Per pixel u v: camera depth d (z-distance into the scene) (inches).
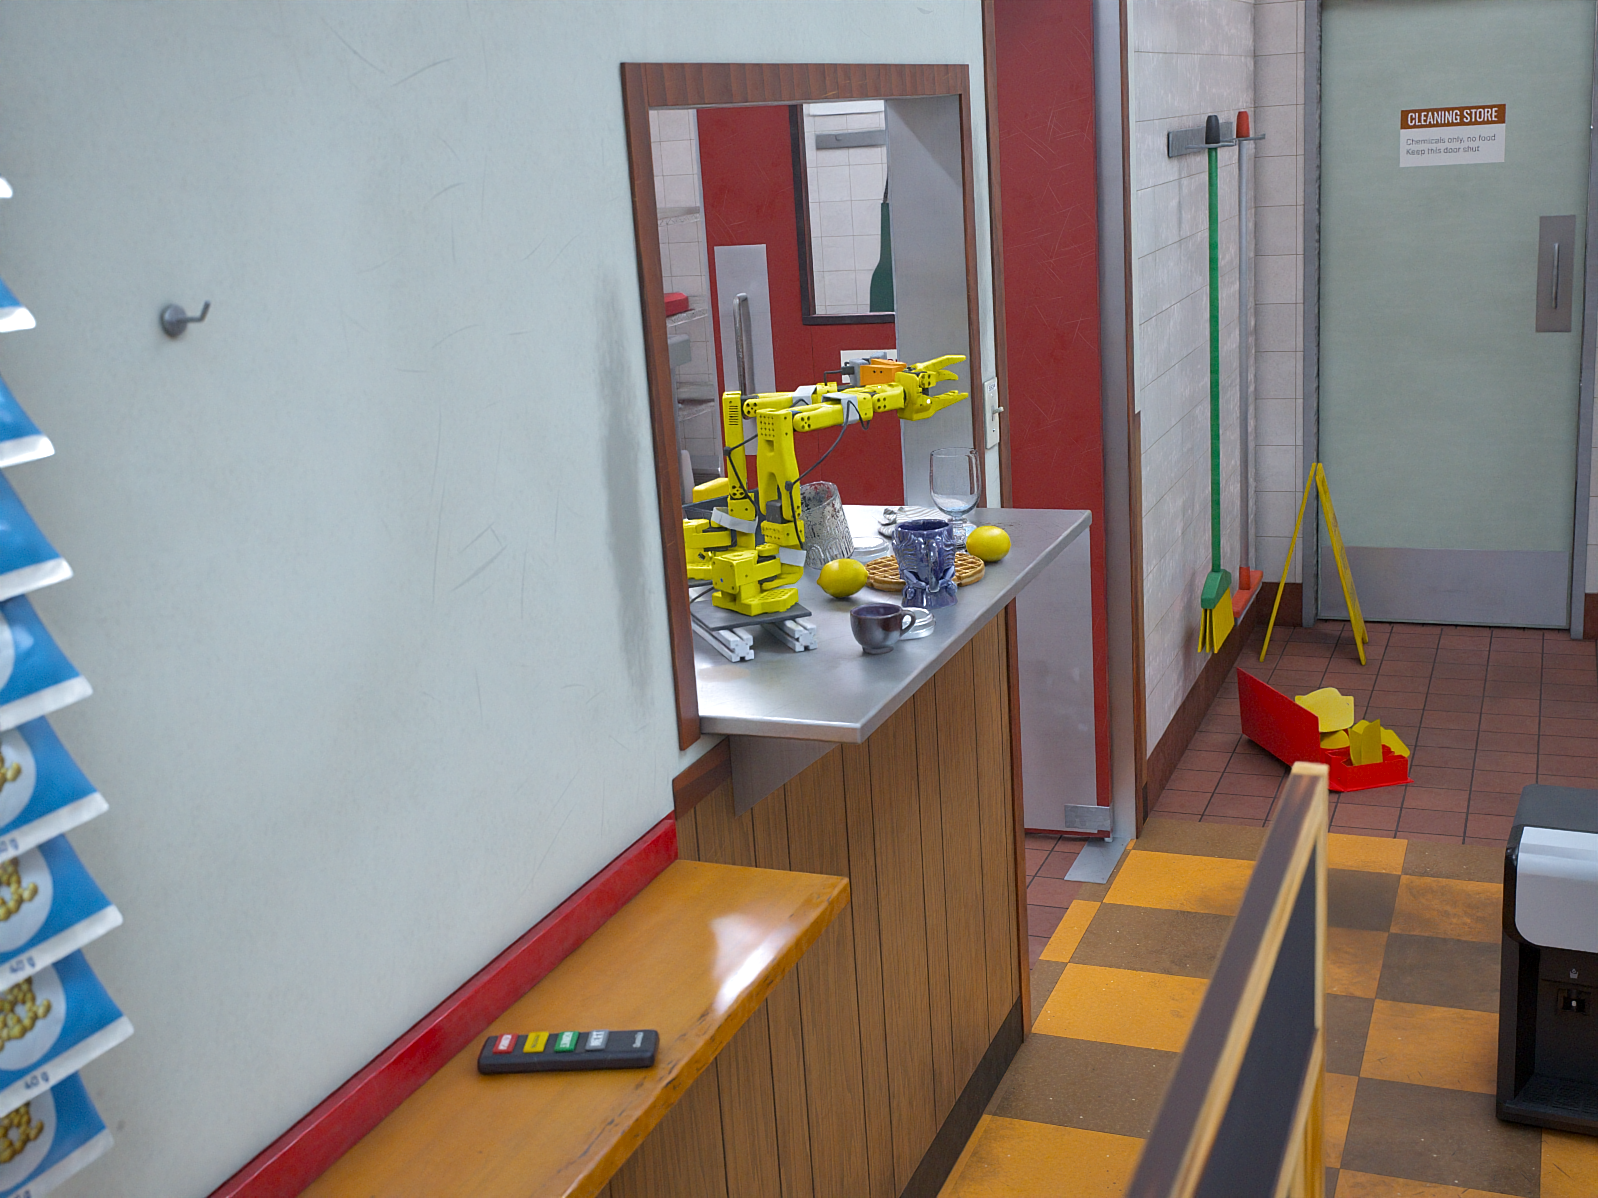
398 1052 59.95
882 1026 106.42
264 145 53.04
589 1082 60.72
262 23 52.76
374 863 59.35
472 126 63.08
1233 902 156.70
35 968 41.12
